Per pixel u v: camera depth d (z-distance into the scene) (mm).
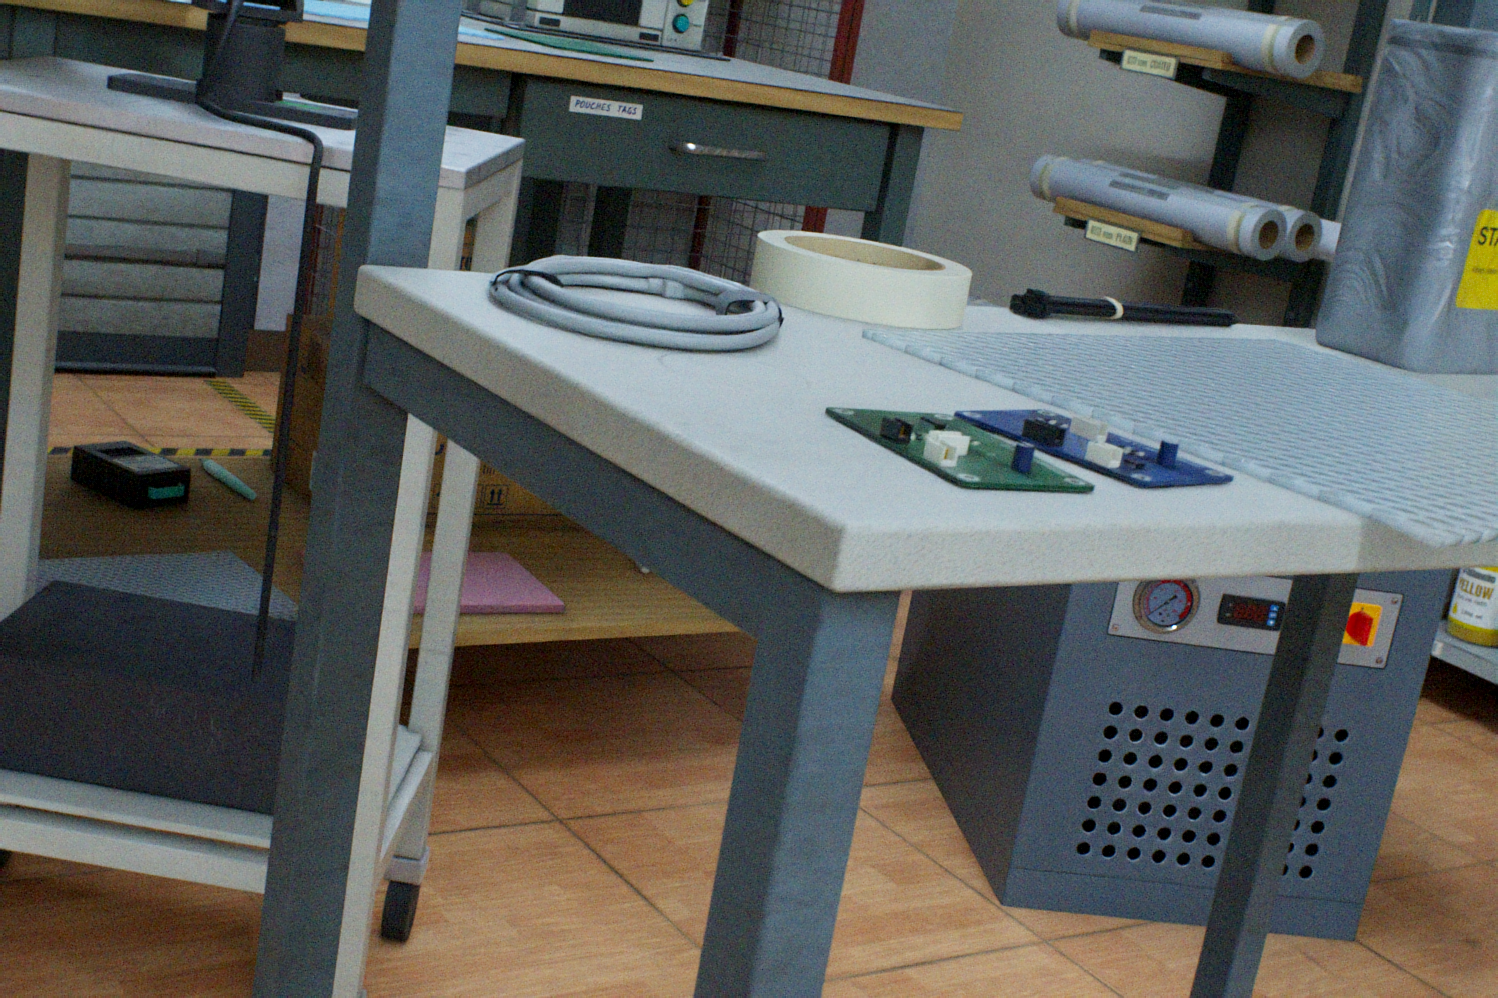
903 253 933
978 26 4811
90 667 1633
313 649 837
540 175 2102
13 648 1644
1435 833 2697
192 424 3659
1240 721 2266
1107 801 2222
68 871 1954
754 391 673
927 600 2721
